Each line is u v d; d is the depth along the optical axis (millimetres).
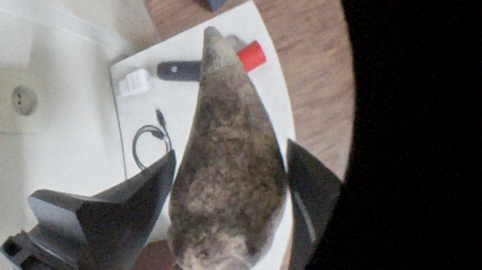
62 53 346
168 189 87
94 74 385
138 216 72
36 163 256
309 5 263
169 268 158
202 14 803
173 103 289
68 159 289
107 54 439
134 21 859
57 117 299
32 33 317
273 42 492
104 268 59
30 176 245
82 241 58
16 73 255
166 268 162
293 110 406
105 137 354
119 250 65
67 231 62
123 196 71
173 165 93
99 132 347
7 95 238
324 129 227
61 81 325
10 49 282
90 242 56
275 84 151
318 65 271
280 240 90
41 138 272
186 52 272
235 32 202
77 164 297
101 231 60
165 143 294
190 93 265
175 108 285
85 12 597
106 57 433
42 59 313
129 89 335
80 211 56
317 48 266
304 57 346
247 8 180
